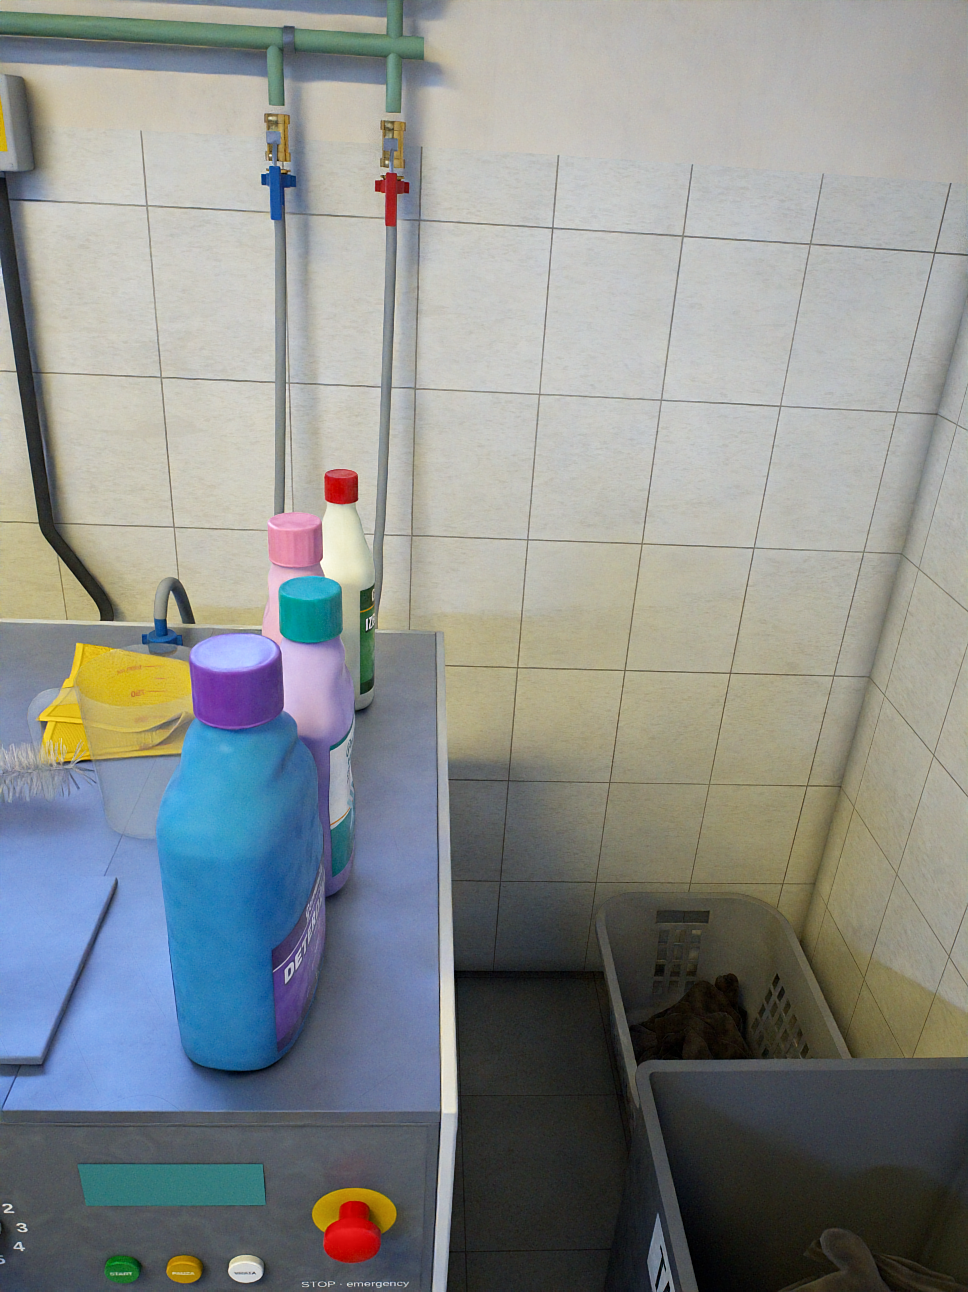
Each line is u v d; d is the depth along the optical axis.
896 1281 1.198
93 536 1.664
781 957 1.921
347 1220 0.676
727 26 1.375
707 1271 1.476
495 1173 1.723
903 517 1.724
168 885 0.611
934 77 1.416
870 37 1.390
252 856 0.596
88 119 1.387
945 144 1.457
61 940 0.767
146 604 1.725
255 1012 0.651
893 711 1.768
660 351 1.574
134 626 1.280
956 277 1.545
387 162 1.374
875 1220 1.441
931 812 1.627
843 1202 1.417
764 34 1.382
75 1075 0.668
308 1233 0.713
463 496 1.666
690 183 1.465
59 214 1.440
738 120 1.430
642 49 1.383
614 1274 1.399
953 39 1.395
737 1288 1.501
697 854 2.037
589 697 1.855
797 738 1.921
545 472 1.655
